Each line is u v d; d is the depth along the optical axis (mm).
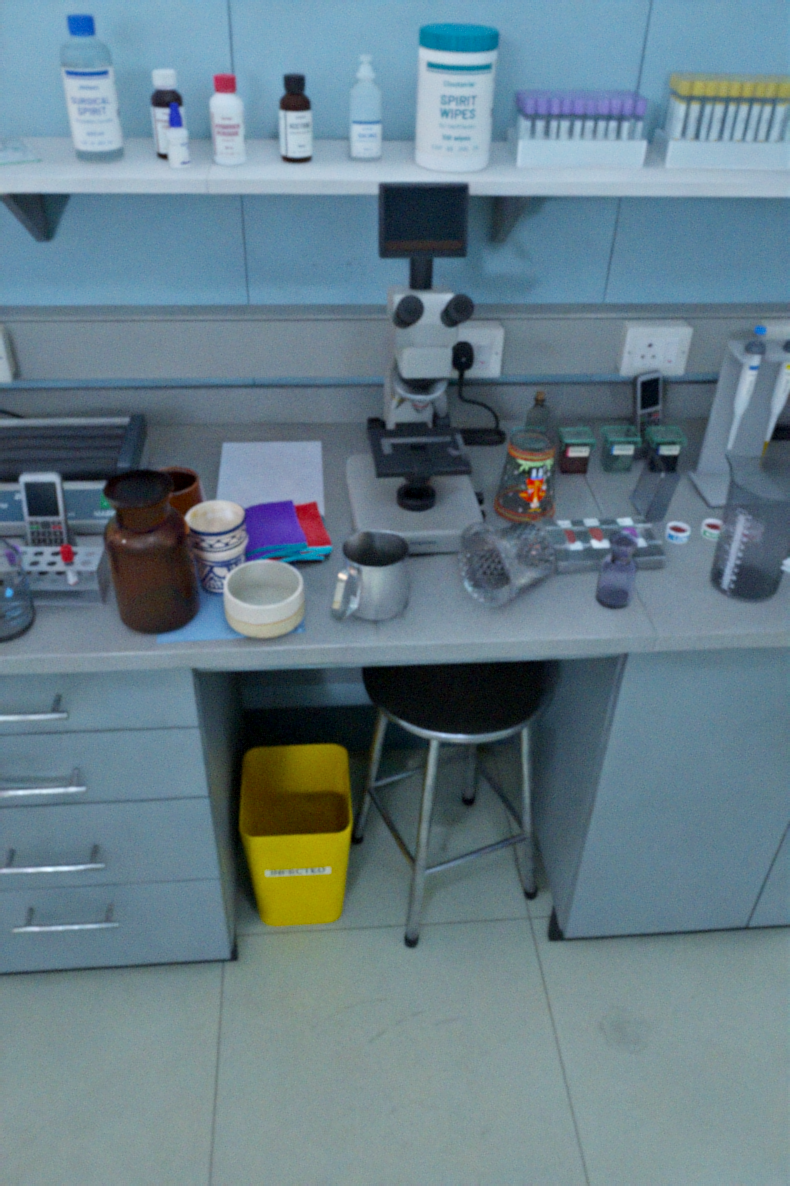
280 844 1738
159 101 1317
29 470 1465
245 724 2206
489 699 1635
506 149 1470
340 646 1273
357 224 1567
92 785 1446
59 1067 1686
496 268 1630
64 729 1373
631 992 1829
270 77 1429
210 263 1584
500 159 1422
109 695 1342
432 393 1352
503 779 2238
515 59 1442
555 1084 1688
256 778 1929
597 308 1659
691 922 1802
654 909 1767
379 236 1261
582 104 1351
